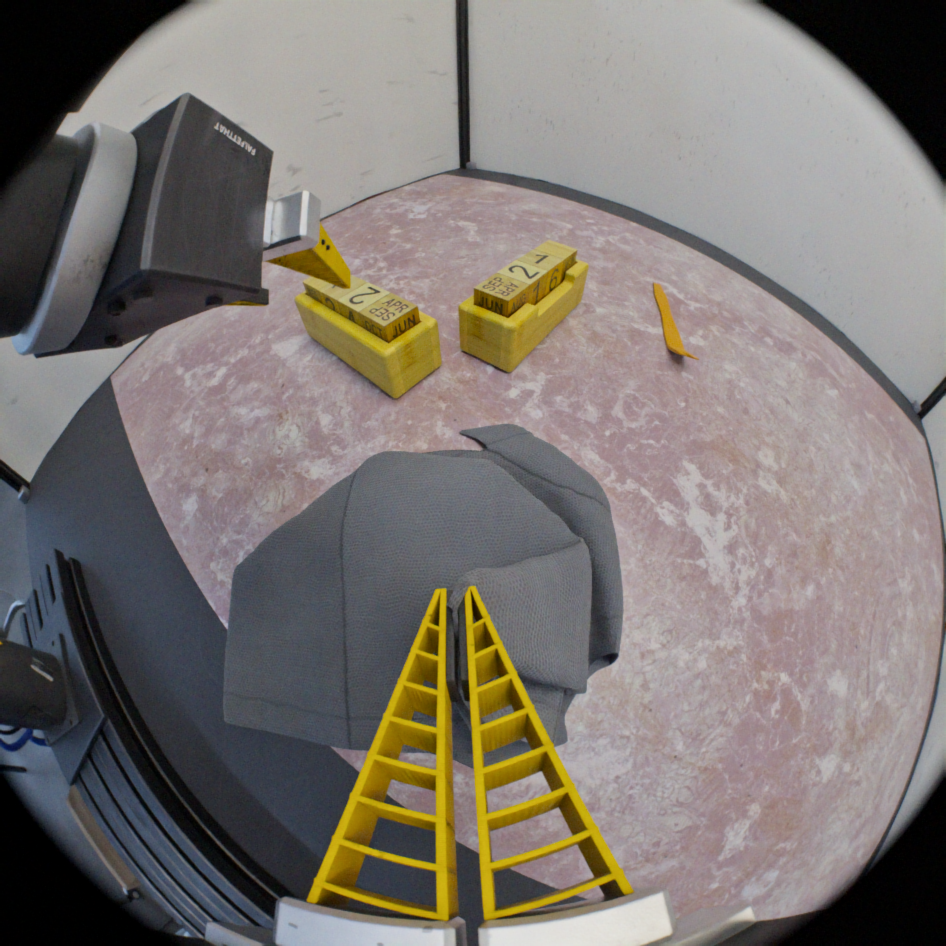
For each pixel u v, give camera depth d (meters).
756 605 0.198
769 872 0.078
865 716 0.129
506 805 0.148
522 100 0.463
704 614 0.199
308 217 0.087
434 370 0.301
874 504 0.230
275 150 0.350
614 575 0.195
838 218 0.265
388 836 0.136
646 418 0.276
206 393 0.300
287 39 0.183
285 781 0.149
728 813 0.124
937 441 0.256
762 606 0.197
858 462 0.257
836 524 0.223
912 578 0.181
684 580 0.211
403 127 0.485
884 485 0.242
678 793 0.141
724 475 0.250
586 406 0.281
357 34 0.245
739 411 0.284
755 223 0.403
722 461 0.256
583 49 0.296
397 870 0.122
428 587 0.190
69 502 0.239
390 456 0.232
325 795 0.147
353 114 0.395
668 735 0.163
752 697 0.166
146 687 0.165
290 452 0.262
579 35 0.269
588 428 0.271
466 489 0.209
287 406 0.286
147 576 0.209
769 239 0.404
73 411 0.307
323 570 0.199
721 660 0.182
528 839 0.135
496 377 0.296
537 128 0.512
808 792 0.112
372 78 0.349
